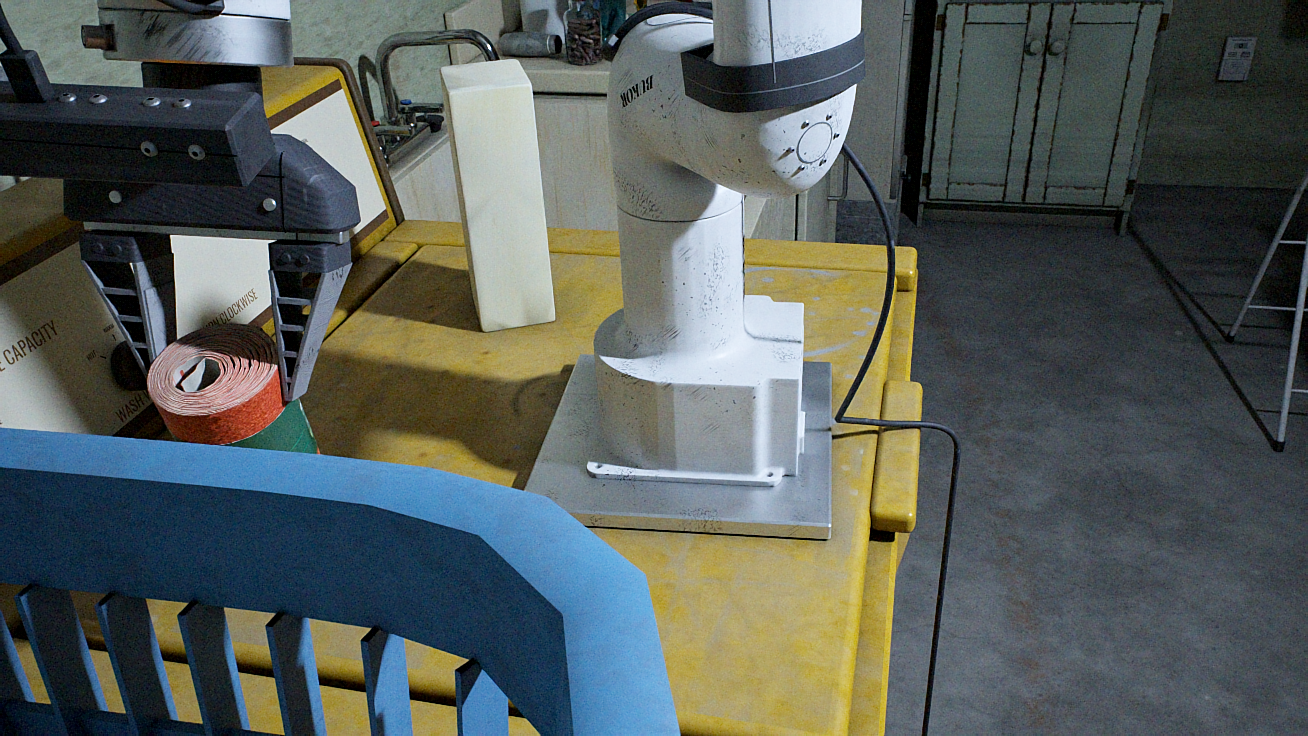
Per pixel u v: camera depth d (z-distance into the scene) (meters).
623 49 0.605
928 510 2.135
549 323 0.922
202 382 0.509
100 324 0.762
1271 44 3.274
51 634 0.337
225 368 0.508
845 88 0.511
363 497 0.292
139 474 0.307
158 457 0.310
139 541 0.315
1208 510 2.099
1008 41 2.985
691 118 0.543
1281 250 3.082
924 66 3.542
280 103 0.974
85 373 0.747
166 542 0.313
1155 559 1.984
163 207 0.480
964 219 3.363
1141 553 2.000
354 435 0.783
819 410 0.759
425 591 0.293
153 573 0.319
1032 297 2.906
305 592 0.309
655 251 0.639
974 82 3.062
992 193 3.203
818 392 0.780
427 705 0.561
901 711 1.703
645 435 0.685
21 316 0.703
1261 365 2.552
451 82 0.826
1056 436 2.337
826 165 0.541
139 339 0.513
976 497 2.165
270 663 0.594
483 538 0.276
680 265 0.640
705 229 0.630
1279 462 2.223
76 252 0.748
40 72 0.395
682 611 0.609
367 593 0.303
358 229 1.075
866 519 0.675
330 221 0.475
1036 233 3.267
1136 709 1.689
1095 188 3.127
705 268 0.643
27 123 0.393
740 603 0.612
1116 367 2.573
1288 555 1.980
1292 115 3.361
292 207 0.473
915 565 1.997
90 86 0.411
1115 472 2.217
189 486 0.303
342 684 0.586
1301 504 2.104
